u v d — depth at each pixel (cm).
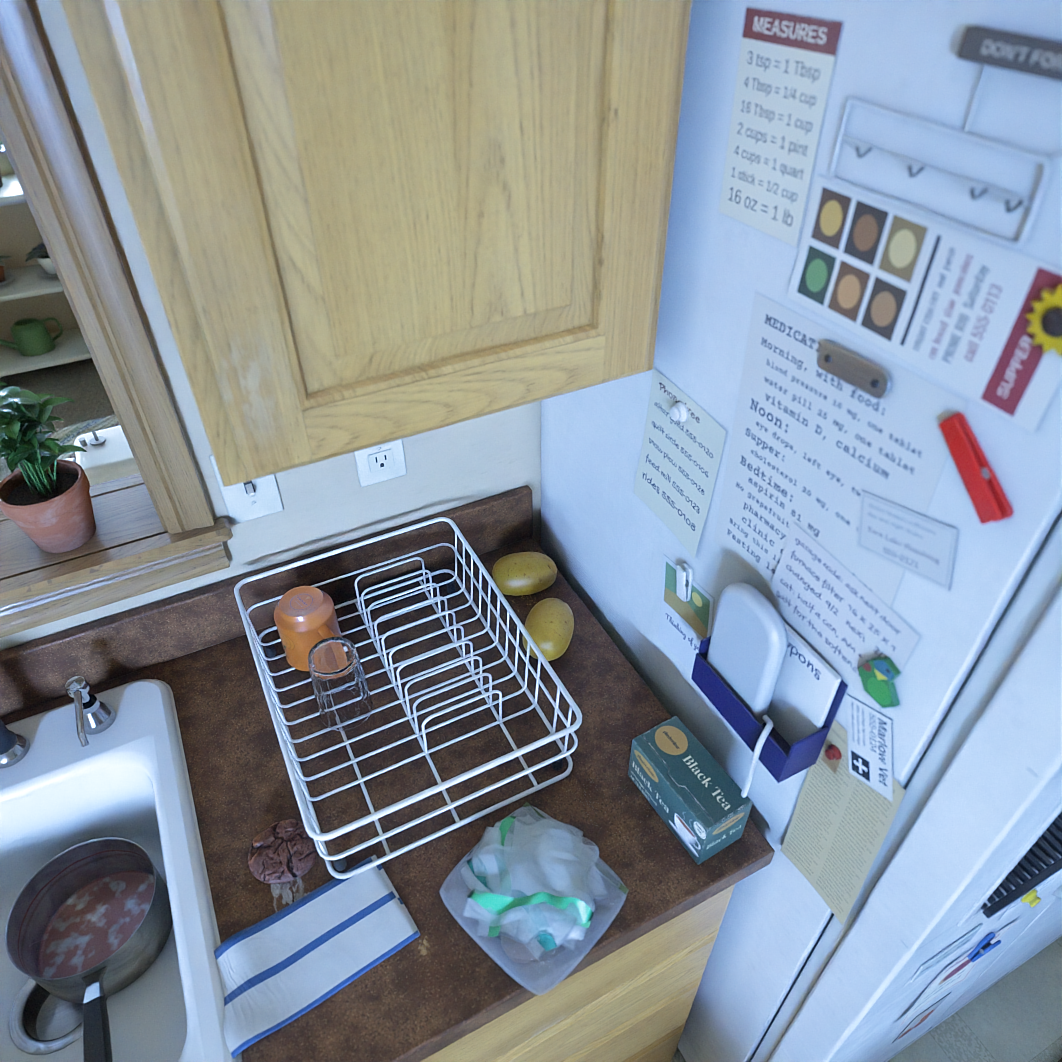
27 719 102.6
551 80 57.3
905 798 70.6
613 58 58.6
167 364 88.9
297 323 60.2
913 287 52.8
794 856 88.9
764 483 73.7
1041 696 53.6
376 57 51.2
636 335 75.2
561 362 73.0
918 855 70.1
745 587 76.3
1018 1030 155.0
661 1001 113.5
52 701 106.2
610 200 65.5
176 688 107.7
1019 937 117.9
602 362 75.3
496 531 126.4
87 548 98.7
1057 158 42.4
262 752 99.8
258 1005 76.9
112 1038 92.0
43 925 100.3
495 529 126.0
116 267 79.2
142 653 108.5
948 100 46.9
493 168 59.2
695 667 86.8
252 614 113.4
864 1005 85.9
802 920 92.4
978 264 48.2
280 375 61.0
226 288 55.4
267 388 61.2
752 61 59.4
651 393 86.9
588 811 93.2
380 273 60.0
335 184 54.7
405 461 112.3
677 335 79.3
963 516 54.9
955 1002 135.8
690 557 90.4
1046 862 80.3
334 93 51.3
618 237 67.8
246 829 91.8
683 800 85.8
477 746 100.2
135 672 109.9
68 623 102.7
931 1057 151.7
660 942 94.5
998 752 58.4
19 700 103.8
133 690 106.0
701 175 68.7
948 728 63.3
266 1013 76.5
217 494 101.5
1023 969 163.5
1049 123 42.2
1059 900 112.4
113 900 103.8
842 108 53.7
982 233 47.0
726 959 116.4
